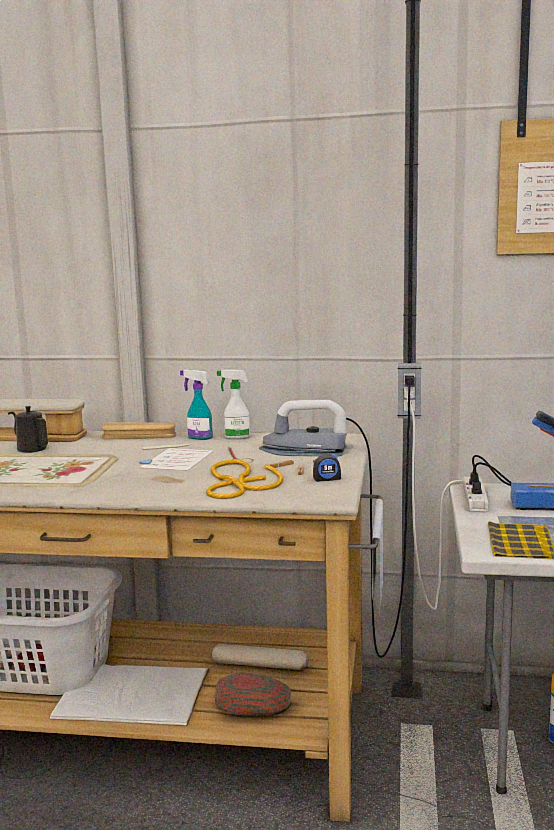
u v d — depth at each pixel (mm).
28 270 2853
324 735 2233
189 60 2618
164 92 2653
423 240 2638
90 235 2798
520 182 2538
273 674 2542
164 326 2827
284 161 2644
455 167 2573
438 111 2545
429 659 2958
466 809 2252
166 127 2676
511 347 2667
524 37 2447
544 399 2691
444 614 2910
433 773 2400
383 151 2598
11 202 2806
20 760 2513
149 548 2114
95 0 2582
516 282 2619
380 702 2762
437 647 2943
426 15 2491
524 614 2867
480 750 2500
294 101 2599
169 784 2385
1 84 2722
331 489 2128
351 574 2718
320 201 2658
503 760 2284
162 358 2853
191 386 2858
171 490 2156
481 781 2362
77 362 2906
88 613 2374
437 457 2786
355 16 2520
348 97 2576
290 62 2575
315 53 2559
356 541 2689
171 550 2131
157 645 2738
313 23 2541
